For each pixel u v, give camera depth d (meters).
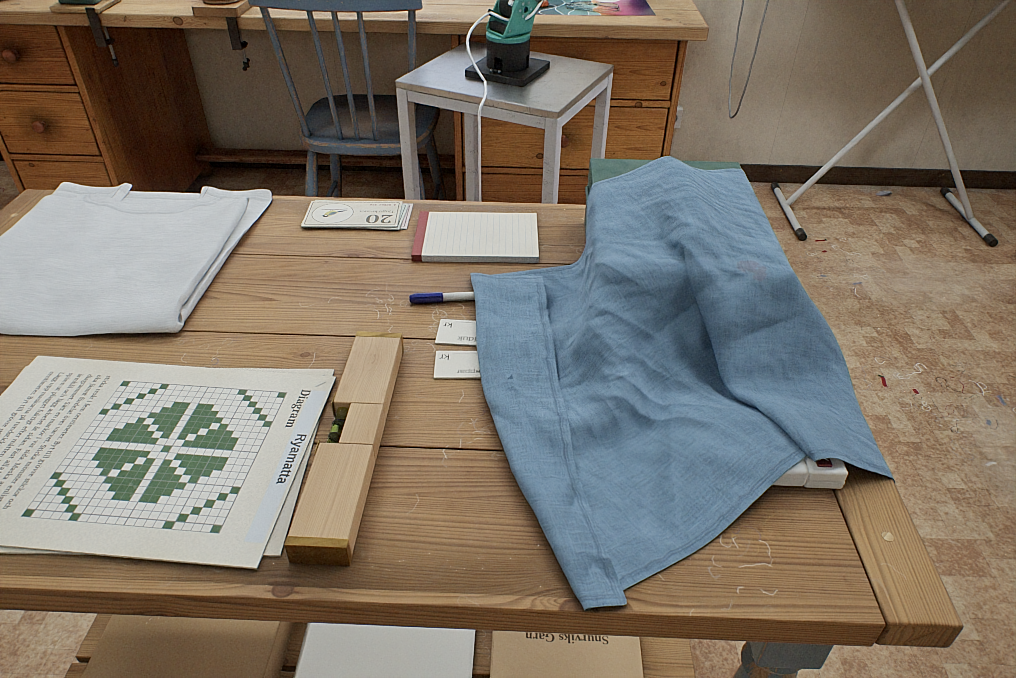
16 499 0.575
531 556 0.545
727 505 0.572
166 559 0.534
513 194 2.086
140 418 0.647
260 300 0.798
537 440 0.618
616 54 1.835
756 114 2.621
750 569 0.538
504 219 0.927
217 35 2.523
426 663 1.046
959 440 1.721
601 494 0.590
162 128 2.356
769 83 2.552
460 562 0.540
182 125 2.491
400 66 2.565
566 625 0.521
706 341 0.705
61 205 0.938
